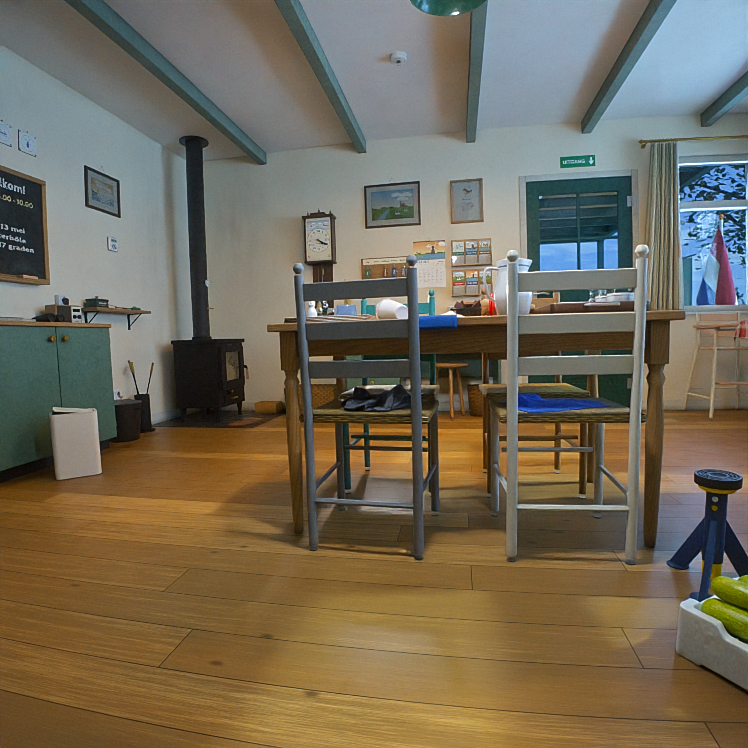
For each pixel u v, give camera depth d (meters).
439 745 0.736
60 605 1.170
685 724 0.738
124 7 2.317
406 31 2.651
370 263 4.284
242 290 4.564
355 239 4.310
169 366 4.223
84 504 1.961
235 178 4.481
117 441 3.245
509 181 4.008
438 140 4.092
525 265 1.415
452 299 4.189
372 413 1.458
